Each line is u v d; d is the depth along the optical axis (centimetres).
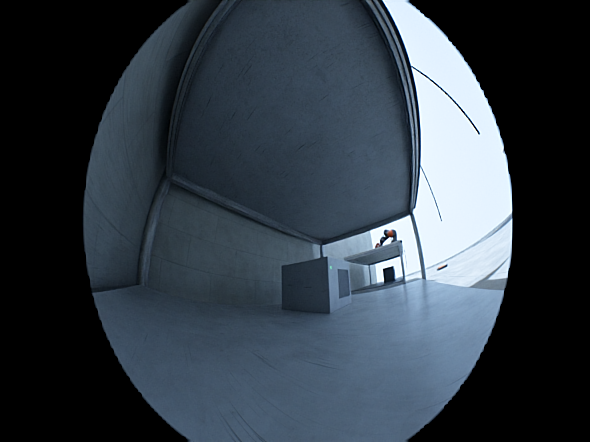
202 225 86.9
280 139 57.2
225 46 19.6
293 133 54.8
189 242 75.7
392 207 110.0
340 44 22.3
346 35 19.0
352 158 66.4
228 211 108.0
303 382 11.3
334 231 155.2
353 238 350.3
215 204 99.5
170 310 25.4
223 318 39.3
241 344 21.8
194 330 20.7
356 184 84.8
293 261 154.3
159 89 16.7
